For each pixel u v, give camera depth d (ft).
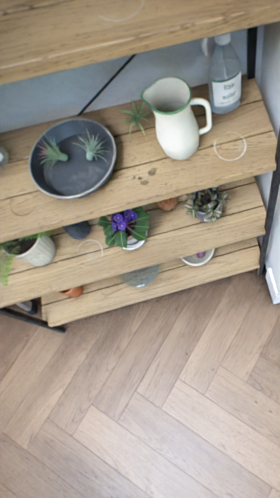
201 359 4.661
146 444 4.347
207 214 3.273
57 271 3.465
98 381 4.589
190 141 2.379
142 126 2.628
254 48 2.522
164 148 2.430
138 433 4.387
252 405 4.474
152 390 4.546
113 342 4.746
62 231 3.601
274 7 1.442
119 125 2.634
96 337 4.770
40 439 4.379
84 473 4.255
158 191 2.452
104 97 2.677
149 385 4.566
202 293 4.946
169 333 4.775
